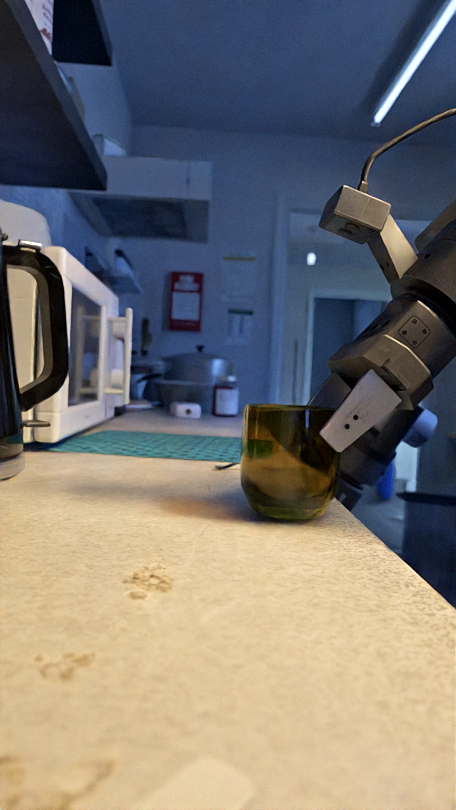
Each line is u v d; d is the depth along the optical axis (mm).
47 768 149
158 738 163
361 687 196
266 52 2457
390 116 2989
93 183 1223
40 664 200
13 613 242
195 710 178
